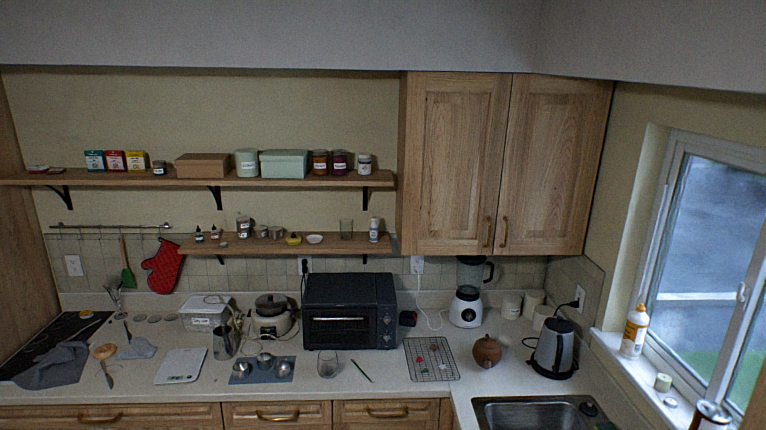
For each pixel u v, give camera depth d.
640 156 1.552
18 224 1.967
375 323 1.925
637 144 1.567
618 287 1.730
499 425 1.725
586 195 1.826
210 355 1.940
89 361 1.886
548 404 1.708
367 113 1.998
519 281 2.319
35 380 1.743
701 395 1.385
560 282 2.141
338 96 1.967
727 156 1.289
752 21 0.720
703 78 0.823
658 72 0.947
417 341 2.034
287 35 1.548
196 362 1.867
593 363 1.818
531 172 1.783
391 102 1.986
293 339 2.060
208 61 1.565
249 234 2.075
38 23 1.499
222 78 1.918
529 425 1.732
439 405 1.823
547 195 1.819
